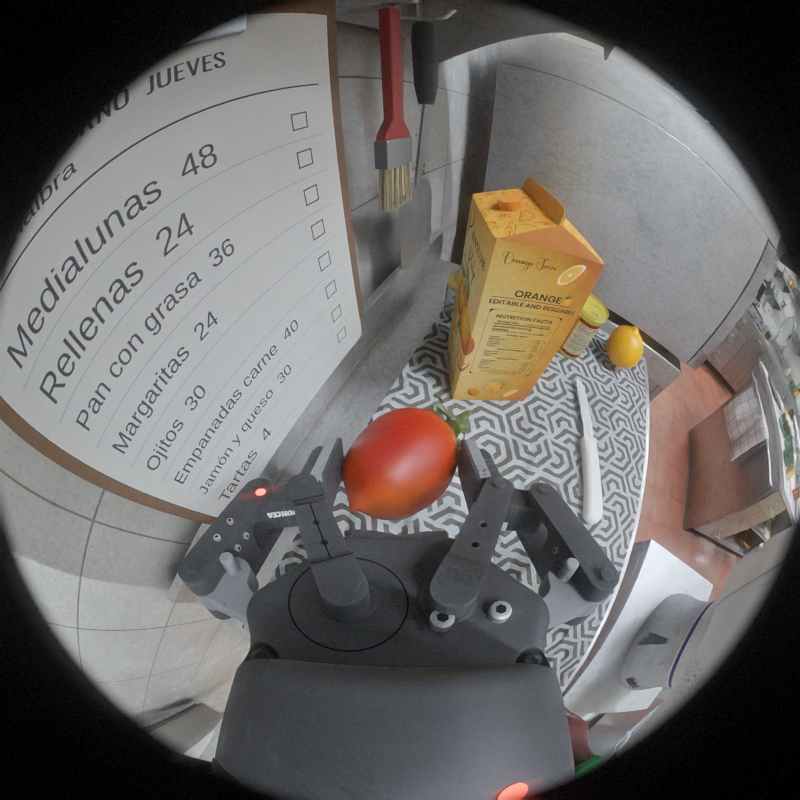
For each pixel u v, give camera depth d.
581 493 0.261
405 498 0.127
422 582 0.066
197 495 0.142
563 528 0.079
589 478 0.254
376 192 0.242
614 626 0.210
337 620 0.053
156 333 0.085
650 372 0.466
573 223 0.349
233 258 0.106
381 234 0.297
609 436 0.293
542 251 0.147
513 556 0.235
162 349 0.091
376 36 0.066
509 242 0.146
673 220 0.203
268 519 0.101
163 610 0.154
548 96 0.165
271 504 0.099
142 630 0.113
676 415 1.254
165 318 0.086
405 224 0.244
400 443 0.131
